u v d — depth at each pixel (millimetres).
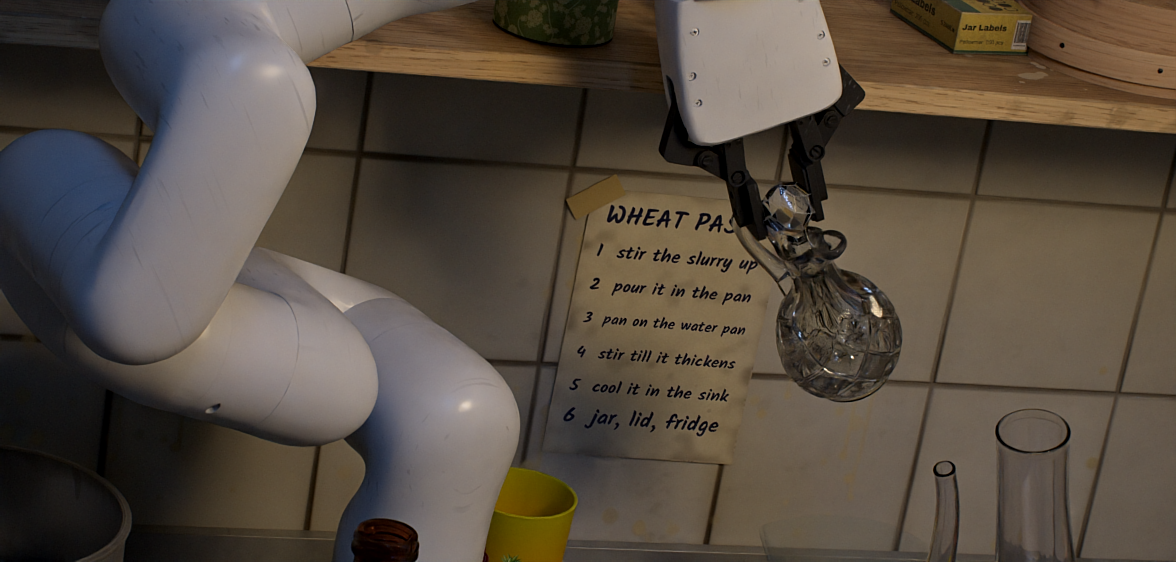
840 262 2169
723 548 2234
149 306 1562
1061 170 2181
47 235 1591
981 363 2230
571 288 2126
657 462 2200
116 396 2080
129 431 2093
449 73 1826
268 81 1538
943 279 2195
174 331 1579
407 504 1816
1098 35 1962
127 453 2099
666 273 2138
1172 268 2236
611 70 1850
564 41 1856
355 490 2152
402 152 2057
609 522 2210
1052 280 2216
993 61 1983
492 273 2109
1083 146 2177
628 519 2214
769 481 2229
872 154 2140
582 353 2148
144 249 1547
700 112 1767
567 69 1843
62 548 1921
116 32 1586
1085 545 2317
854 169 2142
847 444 2232
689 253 2136
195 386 1689
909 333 2206
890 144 2141
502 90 2056
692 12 1740
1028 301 2219
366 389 1765
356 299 1882
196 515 2131
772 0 1748
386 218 2073
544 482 2128
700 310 2156
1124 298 2237
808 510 2247
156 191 1538
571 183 2096
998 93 1919
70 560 1919
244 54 1534
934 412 2238
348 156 2047
